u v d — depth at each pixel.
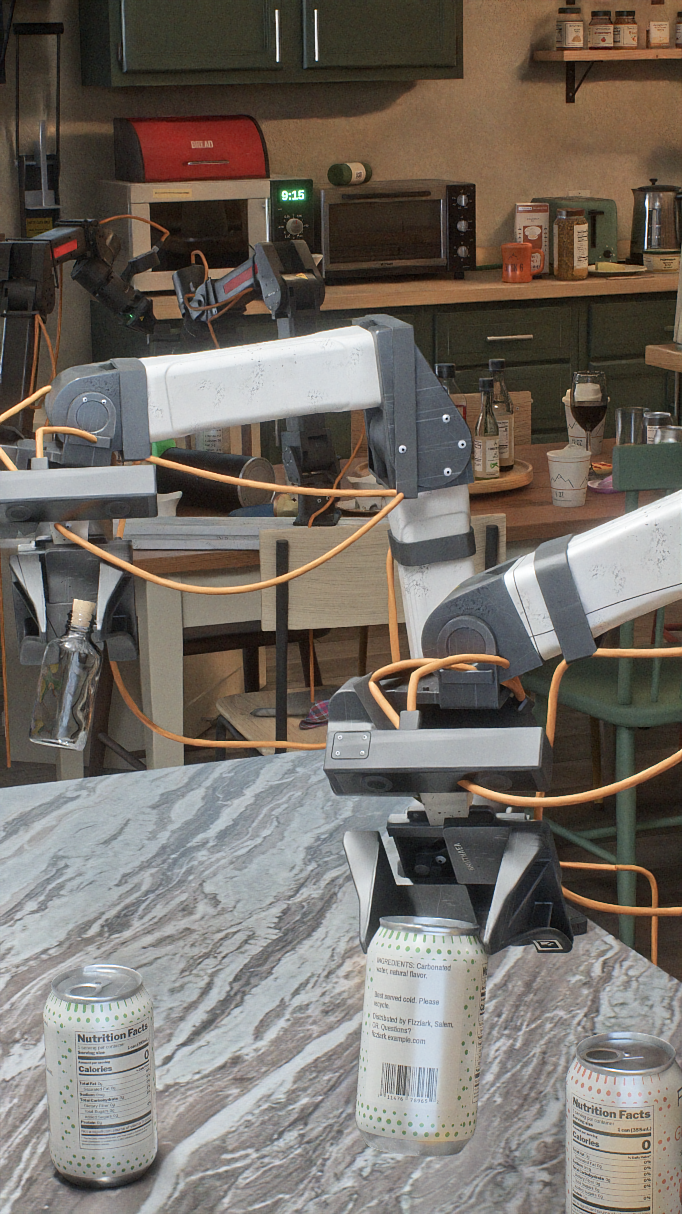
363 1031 1.327
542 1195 1.457
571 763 5.391
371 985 1.322
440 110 7.060
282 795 2.248
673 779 5.260
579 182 7.261
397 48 6.641
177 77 6.456
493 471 4.438
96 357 6.799
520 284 6.616
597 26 7.022
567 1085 1.358
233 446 5.790
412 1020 1.303
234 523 4.031
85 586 1.744
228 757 5.481
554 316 6.665
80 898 1.983
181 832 2.147
